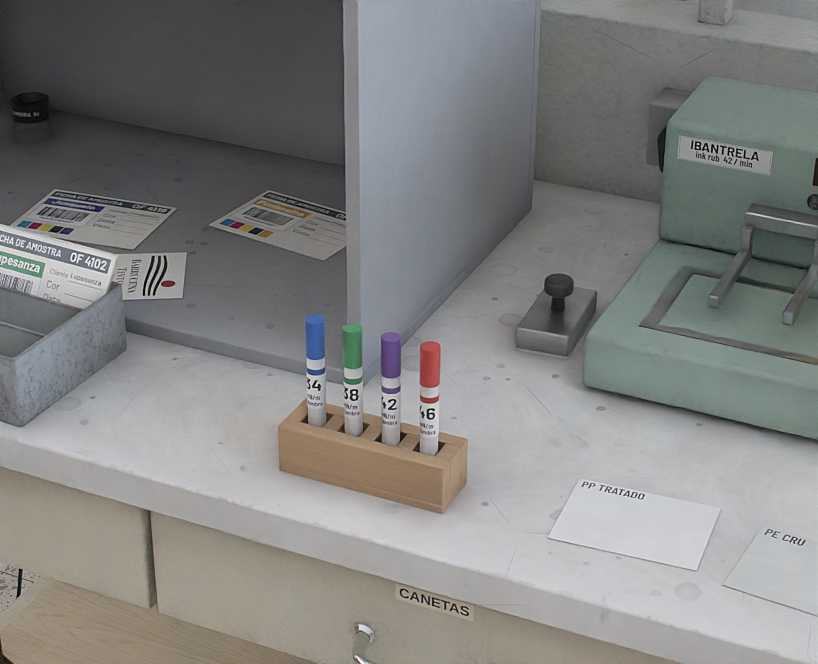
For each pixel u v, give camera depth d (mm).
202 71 2024
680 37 1858
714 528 1420
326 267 1781
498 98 1767
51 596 2466
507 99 1791
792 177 1640
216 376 1625
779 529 1419
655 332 1573
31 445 1526
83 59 2090
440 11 1584
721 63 1852
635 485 1473
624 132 1936
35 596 2495
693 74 1871
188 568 1554
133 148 2040
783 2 1978
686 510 1439
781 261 1684
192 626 2410
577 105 1946
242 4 1960
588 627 1350
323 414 1471
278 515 1437
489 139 1768
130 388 1606
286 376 1625
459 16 1627
